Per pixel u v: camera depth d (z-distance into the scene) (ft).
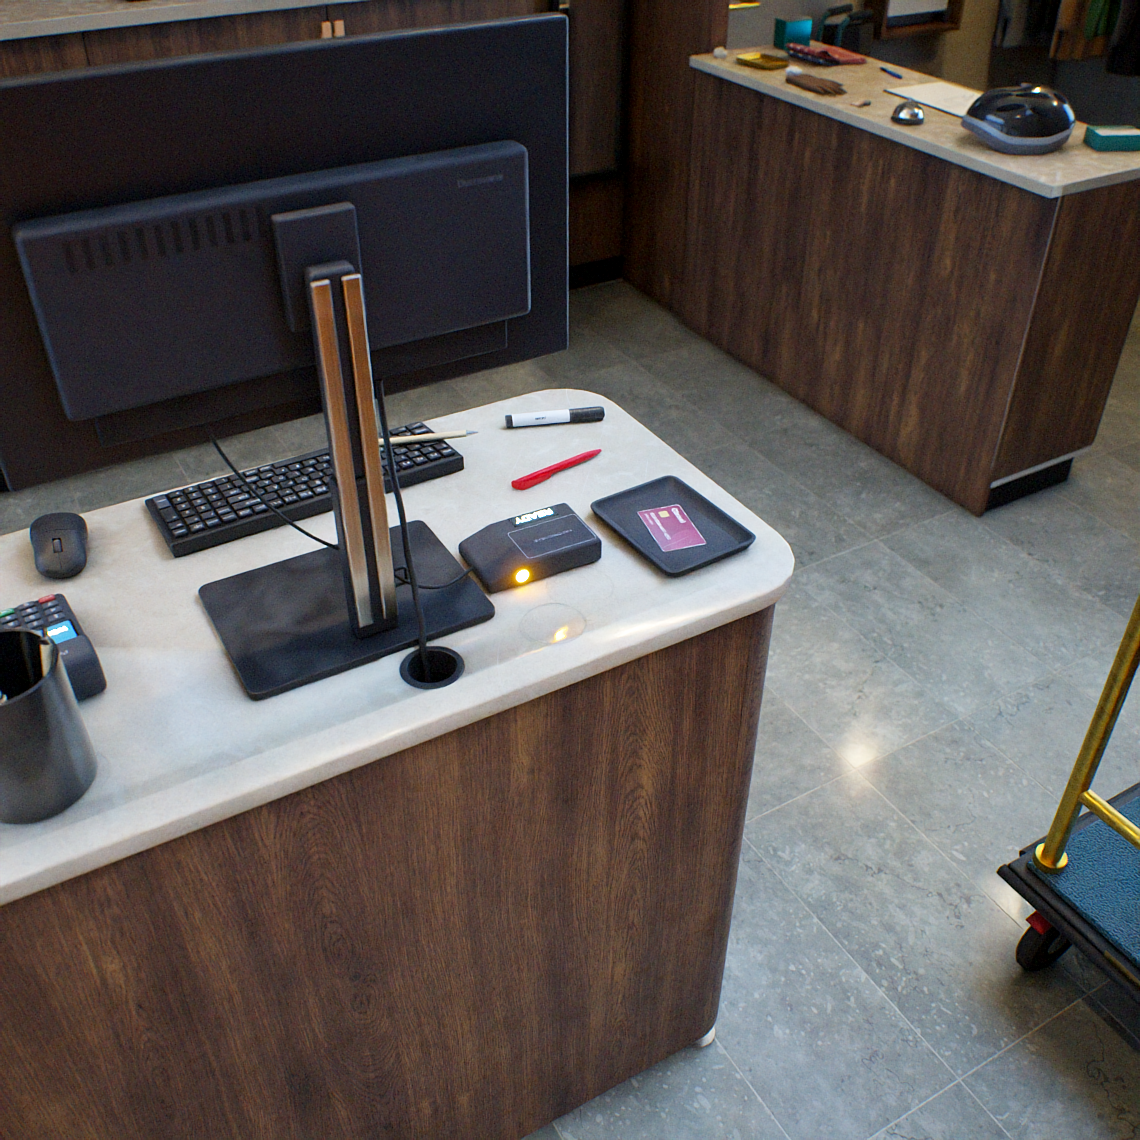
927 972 6.458
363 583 3.683
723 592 4.101
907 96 10.348
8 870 3.091
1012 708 8.209
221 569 4.206
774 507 10.322
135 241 2.942
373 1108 4.672
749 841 7.227
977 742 7.933
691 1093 5.881
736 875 5.277
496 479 4.712
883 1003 6.300
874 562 9.646
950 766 7.749
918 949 6.581
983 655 8.680
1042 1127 5.725
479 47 3.247
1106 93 15.939
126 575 4.175
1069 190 8.482
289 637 3.832
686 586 4.129
